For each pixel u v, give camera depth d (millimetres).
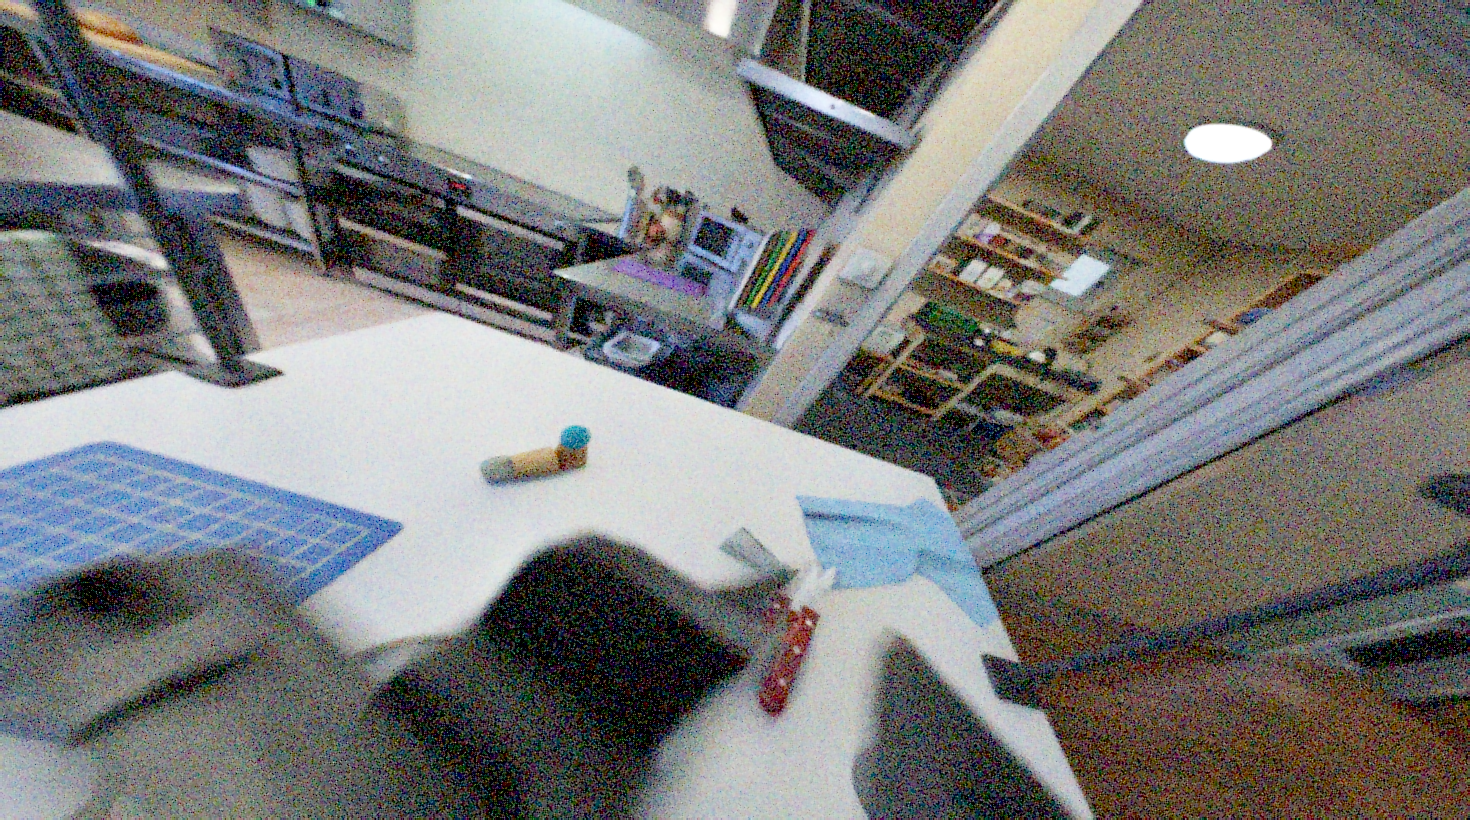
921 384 3815
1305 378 919
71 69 297
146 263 779
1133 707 1460
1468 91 693
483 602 378
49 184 606
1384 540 1138
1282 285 2079
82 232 811
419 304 2211
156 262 791
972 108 725
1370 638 2714
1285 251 2443
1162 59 1323
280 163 1820
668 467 643
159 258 824
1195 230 2730
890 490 823
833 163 1087
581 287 1077
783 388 1188
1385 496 1044
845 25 909
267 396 496
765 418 1274
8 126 711
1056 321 3274
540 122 2030
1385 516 1085
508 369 728
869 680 444
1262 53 1152
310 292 1949
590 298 1096
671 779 315
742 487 664
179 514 353
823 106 772
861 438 2690
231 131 1985
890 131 787
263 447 437
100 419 403
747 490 662
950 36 879
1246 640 1904
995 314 3289
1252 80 1263
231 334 976
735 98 1889
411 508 434
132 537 328
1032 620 1684
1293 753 1536
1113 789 1164
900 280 930
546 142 2086
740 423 851
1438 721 2095
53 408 397
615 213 2286
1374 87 1119
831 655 455
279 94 1850
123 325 811
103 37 1615
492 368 713
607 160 2113
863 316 999
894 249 898
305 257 2228
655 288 1254
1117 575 1412
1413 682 2110
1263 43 1119
